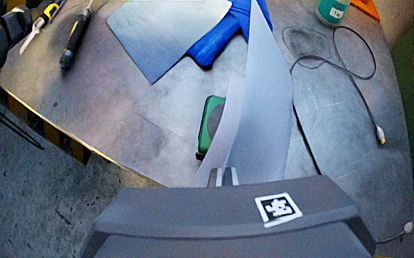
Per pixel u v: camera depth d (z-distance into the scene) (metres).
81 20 0.349
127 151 0.271
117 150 0.271
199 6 0.377
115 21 0.371
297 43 0.365
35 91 0.309
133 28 0.365
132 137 0.279
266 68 0.166
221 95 0.310
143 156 0.269
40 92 0.308
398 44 0.523
